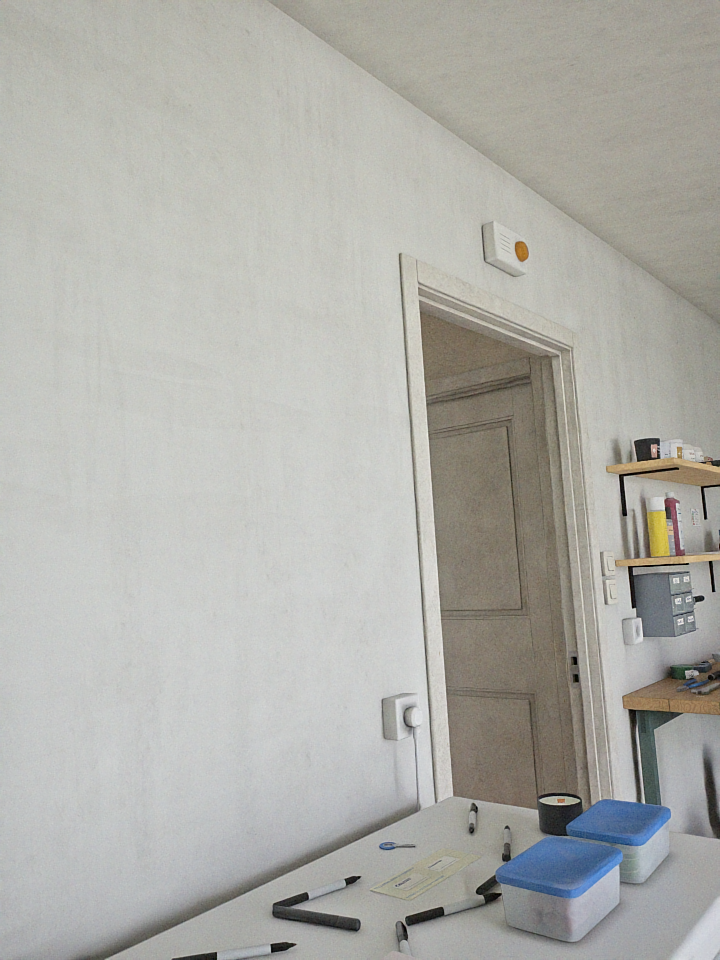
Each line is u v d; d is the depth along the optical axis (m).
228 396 1.392
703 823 3.003
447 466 3.168
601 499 2.620
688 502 3.332
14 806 1.020
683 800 2.869
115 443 1.202
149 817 1.170
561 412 2.556
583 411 2.562
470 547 3.079
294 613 1.453
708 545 3.478
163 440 1.272
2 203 1.107
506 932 1.011
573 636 2.502
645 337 3.160
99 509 1.167
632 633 2.601
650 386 3.135
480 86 1.933
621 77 1.930
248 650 1.357
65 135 1.199
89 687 1.121
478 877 1.193
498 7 1.661
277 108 1.587
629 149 2.275
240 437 1.402
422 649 1.746
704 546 3.431
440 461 3.191
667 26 1.752
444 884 1.174
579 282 2.698
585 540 2.493
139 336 1.260
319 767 1.455
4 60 1.135
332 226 1.679
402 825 1.454
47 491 1.107
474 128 2.118
